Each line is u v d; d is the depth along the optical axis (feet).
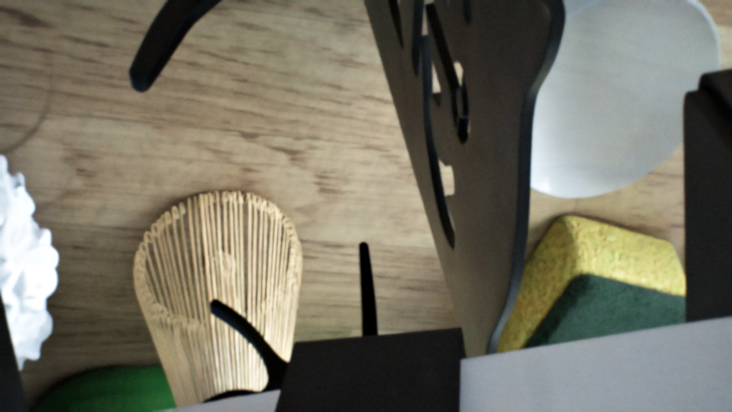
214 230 1.285
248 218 1.351
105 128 1.218
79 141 1.223
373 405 0.194
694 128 0.407
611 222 1.496
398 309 1.520
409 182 1.369
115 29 1.140
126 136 1.232
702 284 0.418
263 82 1.223
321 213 1.372
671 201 1.494
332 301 1.481
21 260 1.216
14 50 1.131
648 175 1.451
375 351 0.211
